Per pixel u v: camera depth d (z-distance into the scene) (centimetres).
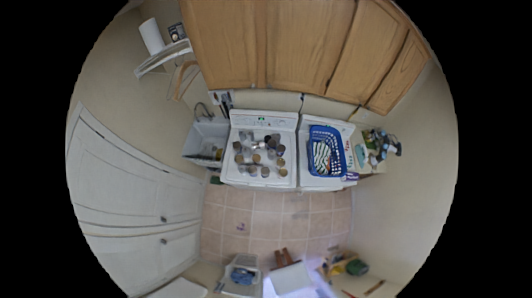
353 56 30.0
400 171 66.8
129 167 45.5
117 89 24.2
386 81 30.4
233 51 39.6
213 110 125.9
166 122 86.7
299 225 152.6
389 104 43.1
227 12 21.1
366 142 109.4
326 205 163.0
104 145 21.7
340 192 170.0
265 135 112.0
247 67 47.7
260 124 113.1
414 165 44.1
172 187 98.6
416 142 42.2
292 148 107.7
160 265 42.1
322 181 93.8
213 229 150.2
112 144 30.7
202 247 133.7
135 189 49.2
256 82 55.8
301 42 32.7
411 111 45.2
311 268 113.9
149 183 66.4
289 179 94.5
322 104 101.1
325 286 60.2
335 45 29.6
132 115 45.2
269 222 157.0
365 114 95.0
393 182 76.2
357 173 83.8
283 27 27.7
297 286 63.7
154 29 19.3
